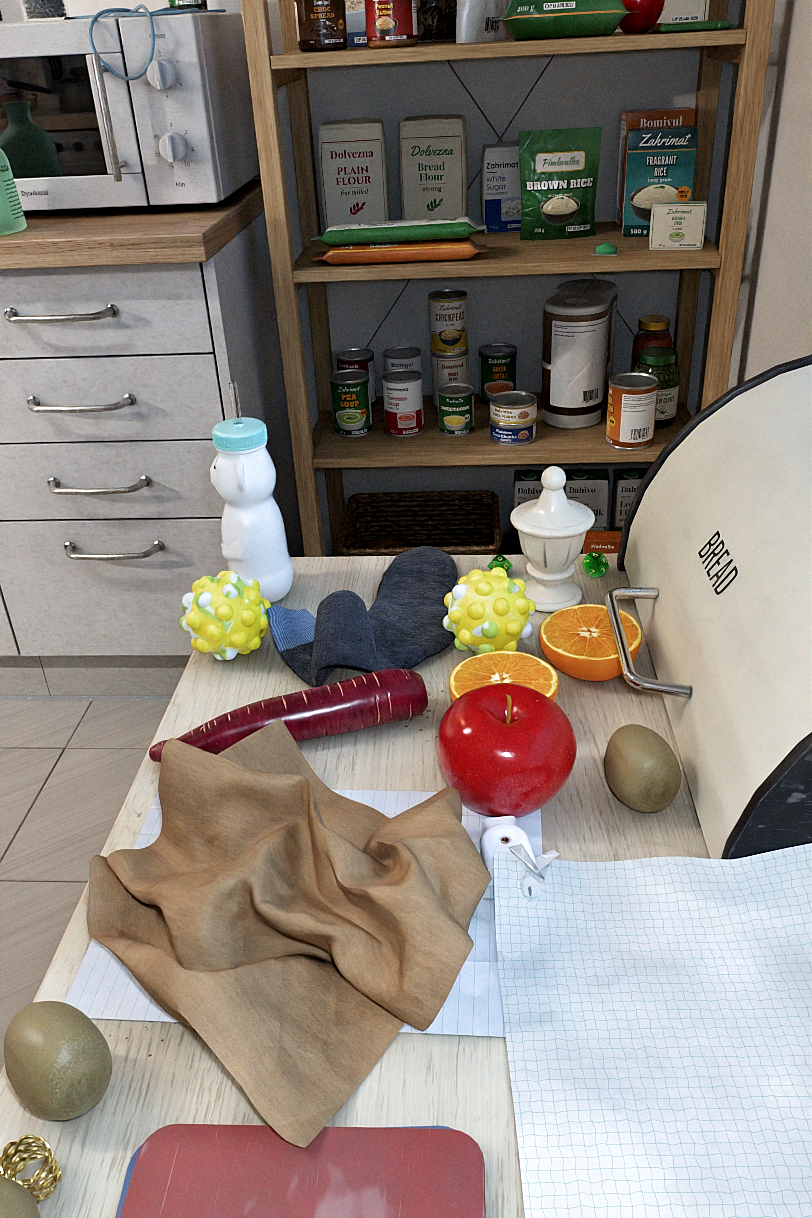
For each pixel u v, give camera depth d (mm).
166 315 1513
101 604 1795
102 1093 431
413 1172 401
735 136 1482
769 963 488
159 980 444
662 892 525
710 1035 455
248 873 481
